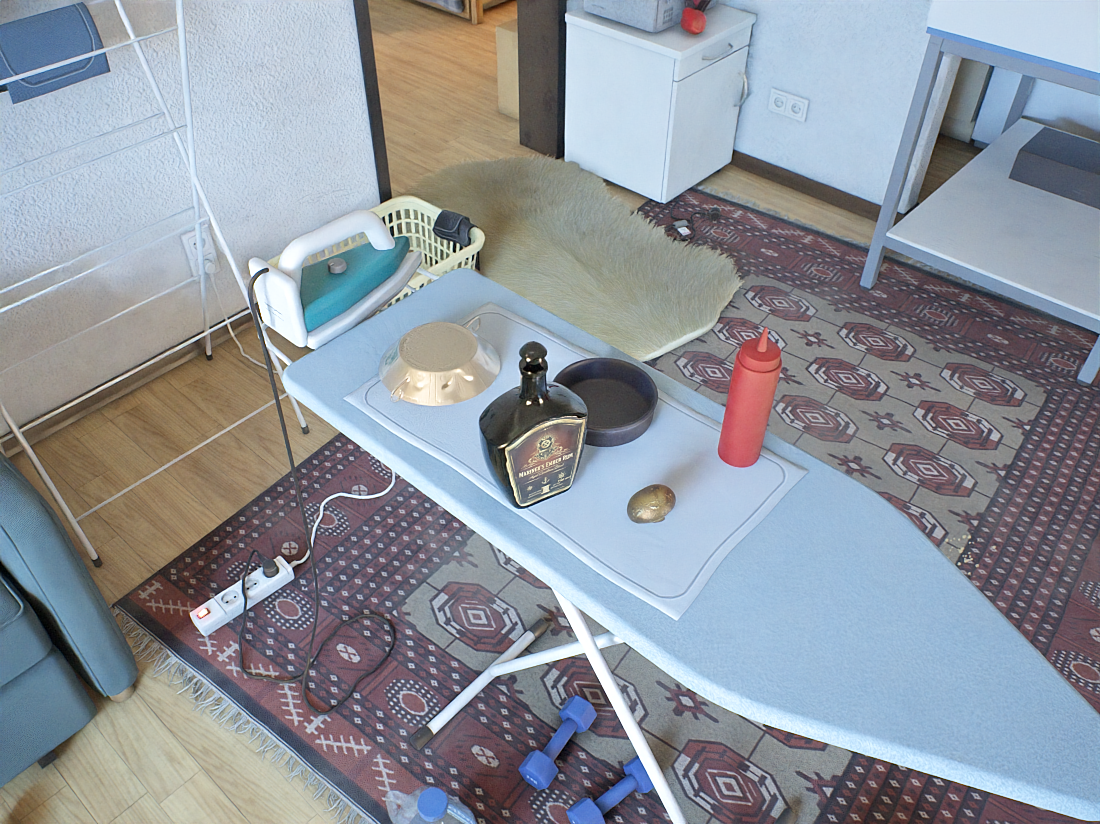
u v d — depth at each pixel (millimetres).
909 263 3099
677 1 3049
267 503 2308
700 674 976
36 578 1574
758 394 1103
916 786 1788
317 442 2474
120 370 2579
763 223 3277
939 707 949
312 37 2547
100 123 2218
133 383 2620
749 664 984
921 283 3014
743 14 3187
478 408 1273
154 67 2253
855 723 935
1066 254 2738
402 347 1313
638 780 1745
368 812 1746
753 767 1814
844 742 933
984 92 3582
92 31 1922
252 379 2660
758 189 3463
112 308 2471
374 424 1250
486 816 1742
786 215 3328
